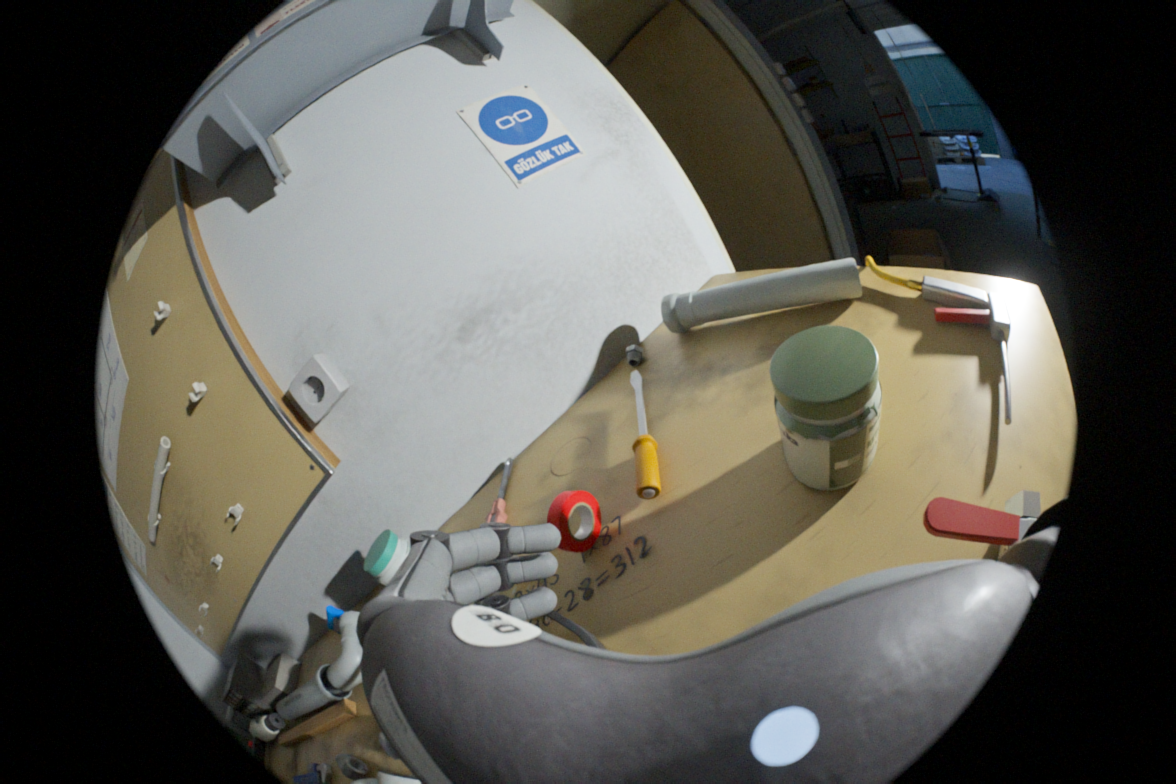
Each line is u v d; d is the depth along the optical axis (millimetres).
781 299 319
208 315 173
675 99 1016
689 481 254
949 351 129
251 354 249
